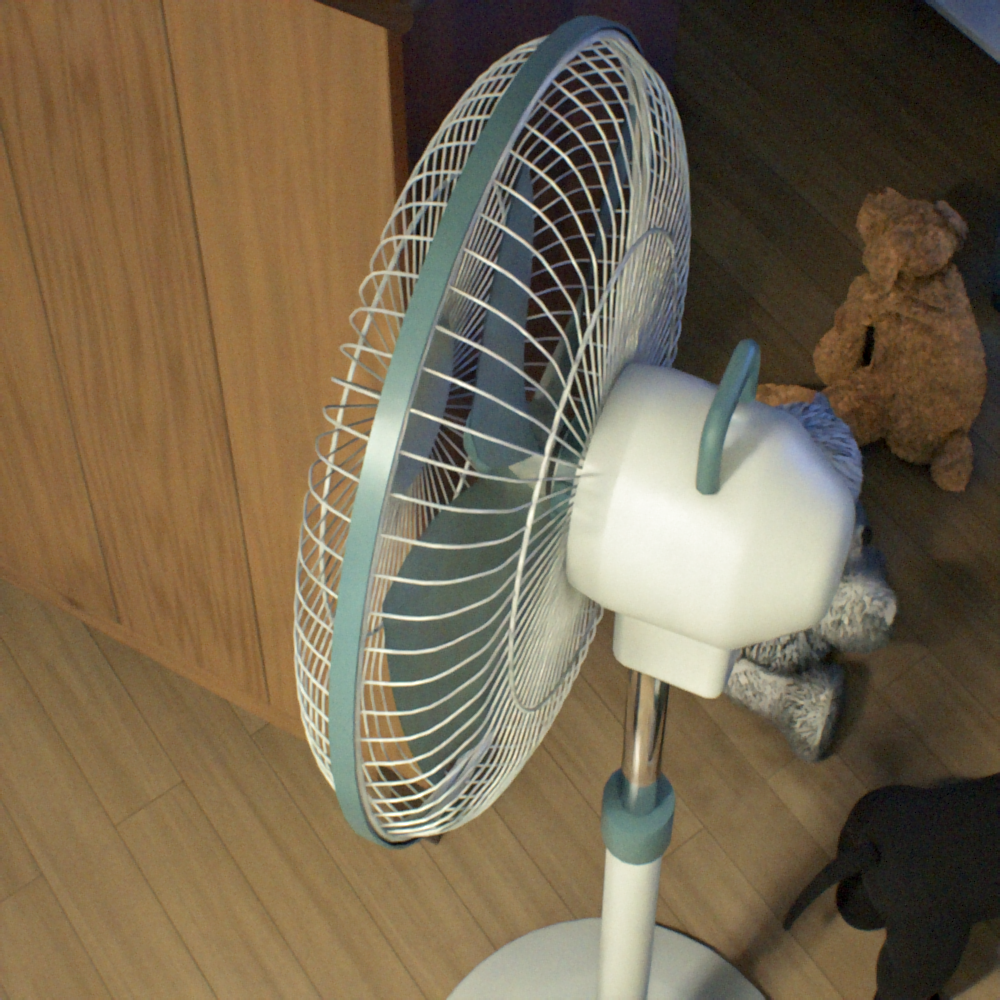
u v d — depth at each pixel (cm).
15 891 168.5
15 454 162.3
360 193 117.4
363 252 120.9
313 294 126.4
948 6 206.3
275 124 117.5
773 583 92.8
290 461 140.8
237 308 131.9
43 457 160.1
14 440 160.8
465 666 96.3
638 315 98.2
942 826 150.1
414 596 89.5
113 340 142.8
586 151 142.8
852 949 165.0
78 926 166.4
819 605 94.3
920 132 230.0
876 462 198.4
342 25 108.9
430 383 103.2
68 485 160.9
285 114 116.4
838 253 217.3
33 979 163.4
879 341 193.0
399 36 107.1
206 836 171.8
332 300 125.8
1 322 149.6
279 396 136.1
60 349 147.6
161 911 167.3
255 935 165.9
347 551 82.6
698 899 167.9
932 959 149.4
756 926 166.3
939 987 152.3
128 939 165.6
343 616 83.5
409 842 102.3
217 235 127.8
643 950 129.3
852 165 226.4
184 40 116.9
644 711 110.0
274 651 160.8
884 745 177.5
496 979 160.7
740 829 172.2
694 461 92.9
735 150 228.1
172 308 136.0
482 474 83.3
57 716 179.6
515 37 122.6
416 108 112.1
